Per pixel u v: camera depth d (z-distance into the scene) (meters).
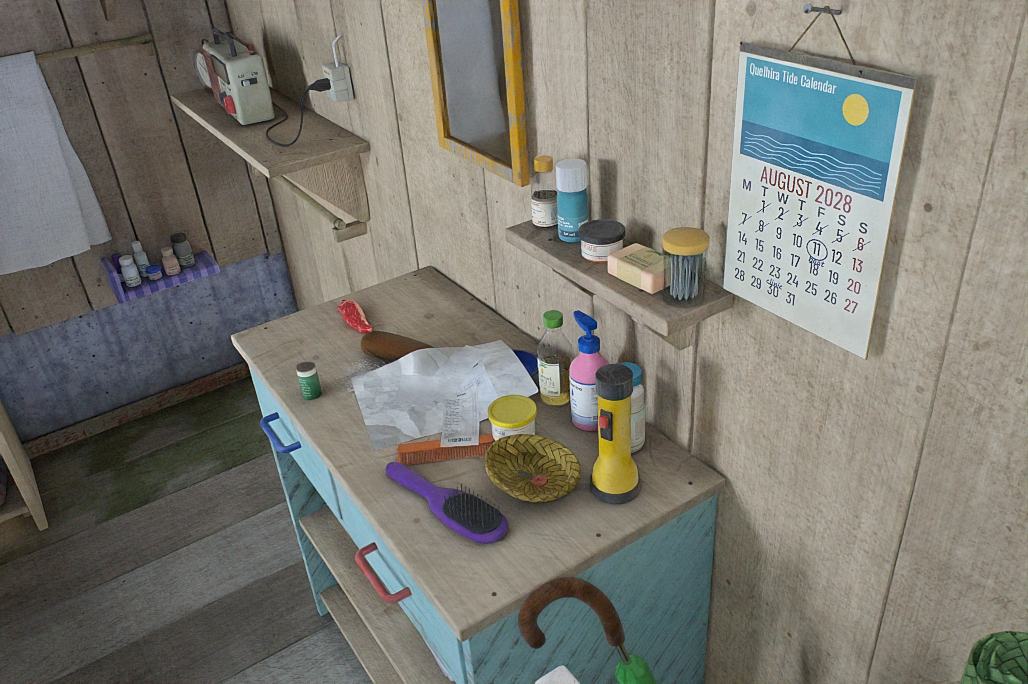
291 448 1.587
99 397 2.885
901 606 1.083
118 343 2.845
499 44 1.362
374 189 2.102
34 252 2.471
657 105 1.142
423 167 1.825
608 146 1.262
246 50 2.183
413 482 1.308
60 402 2.818
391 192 2.018
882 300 0.946
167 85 2.588
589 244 1.226
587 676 1.333
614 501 1.259
